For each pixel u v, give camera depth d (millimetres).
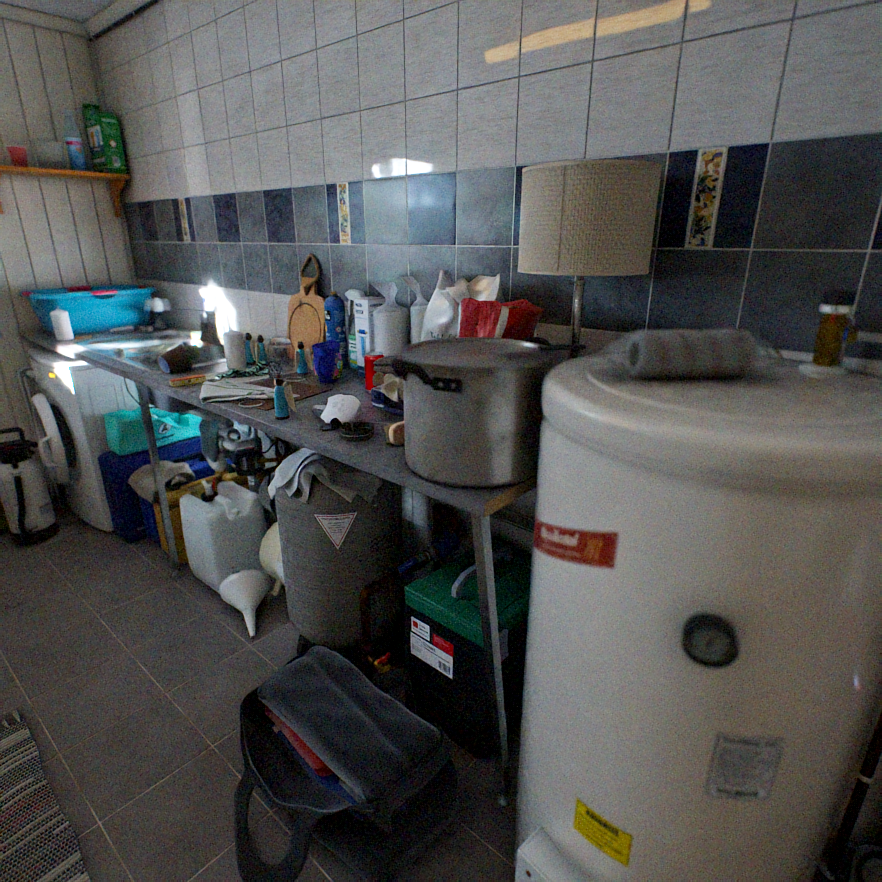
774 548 665
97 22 2669
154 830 1382
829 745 784
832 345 902
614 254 1099
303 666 1504
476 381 995
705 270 1229
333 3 1722
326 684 1449
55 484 3071
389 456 1236
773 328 1172
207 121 2327
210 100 2275
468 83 1490
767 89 1075
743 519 664
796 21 1021
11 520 2617
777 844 841
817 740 772
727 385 840
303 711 1368
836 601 685
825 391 807
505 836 1368
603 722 864
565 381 882
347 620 1733
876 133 990
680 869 872
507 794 1435
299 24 1839
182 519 2305
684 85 1164
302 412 1546
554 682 947
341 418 1410
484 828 1387
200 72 2270
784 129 1073
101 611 2190
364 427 1378
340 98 1805
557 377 910
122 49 2630
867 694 780
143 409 2150
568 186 1069
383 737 1321
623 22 1208
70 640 2033
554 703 957
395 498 1724
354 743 1288
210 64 2212
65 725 1679
